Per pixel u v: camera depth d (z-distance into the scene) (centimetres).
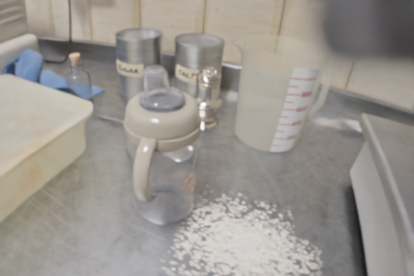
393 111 42.7
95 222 24.9
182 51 39.7
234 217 26.9
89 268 20.7
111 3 55.3
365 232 22.8
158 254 22.8
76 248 22.2
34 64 44.7
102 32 60.4
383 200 21.1
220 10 48.0
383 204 20.9
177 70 42.3
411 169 19.7
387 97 44.1
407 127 26.2
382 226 20.0
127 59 42.1
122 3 54.4
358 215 27.5
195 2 48.9
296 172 33.4
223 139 38.5
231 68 51.2
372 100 43.6
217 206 28.1
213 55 39.7
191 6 49.6
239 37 49.7
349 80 45.8
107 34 60.2
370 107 44.3
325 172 33.7
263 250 23.7
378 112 44.1
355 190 28.3
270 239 24.8
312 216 27.4
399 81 41.6
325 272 21.6
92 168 31.4
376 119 27.0
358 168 29.0
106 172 31.1
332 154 37.2
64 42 63.3
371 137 24.3
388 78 42.3
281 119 32.8
